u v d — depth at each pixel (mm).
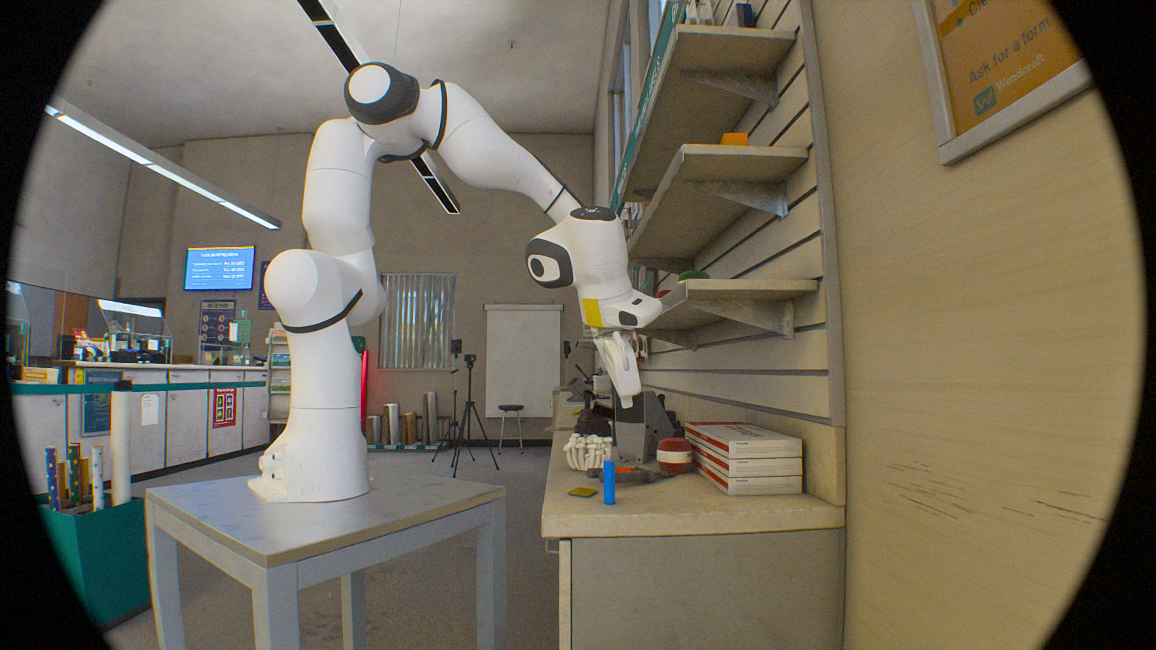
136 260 6900
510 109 6559
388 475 922
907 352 600
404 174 7130
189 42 4705
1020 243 425
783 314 907
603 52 5330
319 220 780
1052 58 359
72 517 1481
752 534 722
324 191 776
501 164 814
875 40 639
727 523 722
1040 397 400
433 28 4869
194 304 6721
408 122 806
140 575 1794
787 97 892
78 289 6120
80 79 4897
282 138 7000
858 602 678
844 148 740
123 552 1717
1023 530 406
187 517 614
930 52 517
